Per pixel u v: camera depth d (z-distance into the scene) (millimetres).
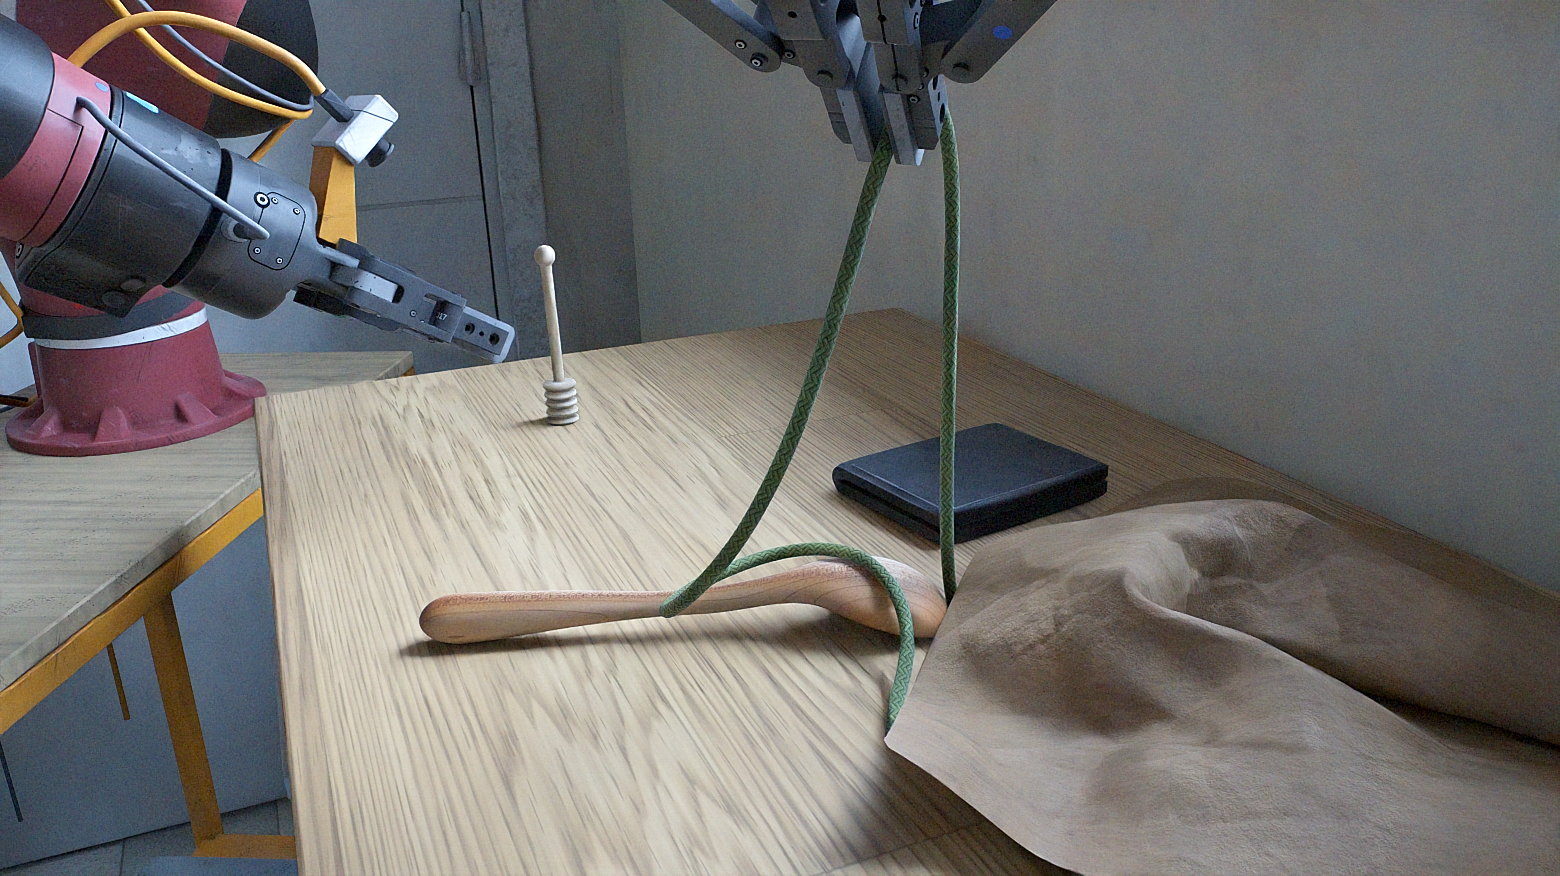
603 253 1757
